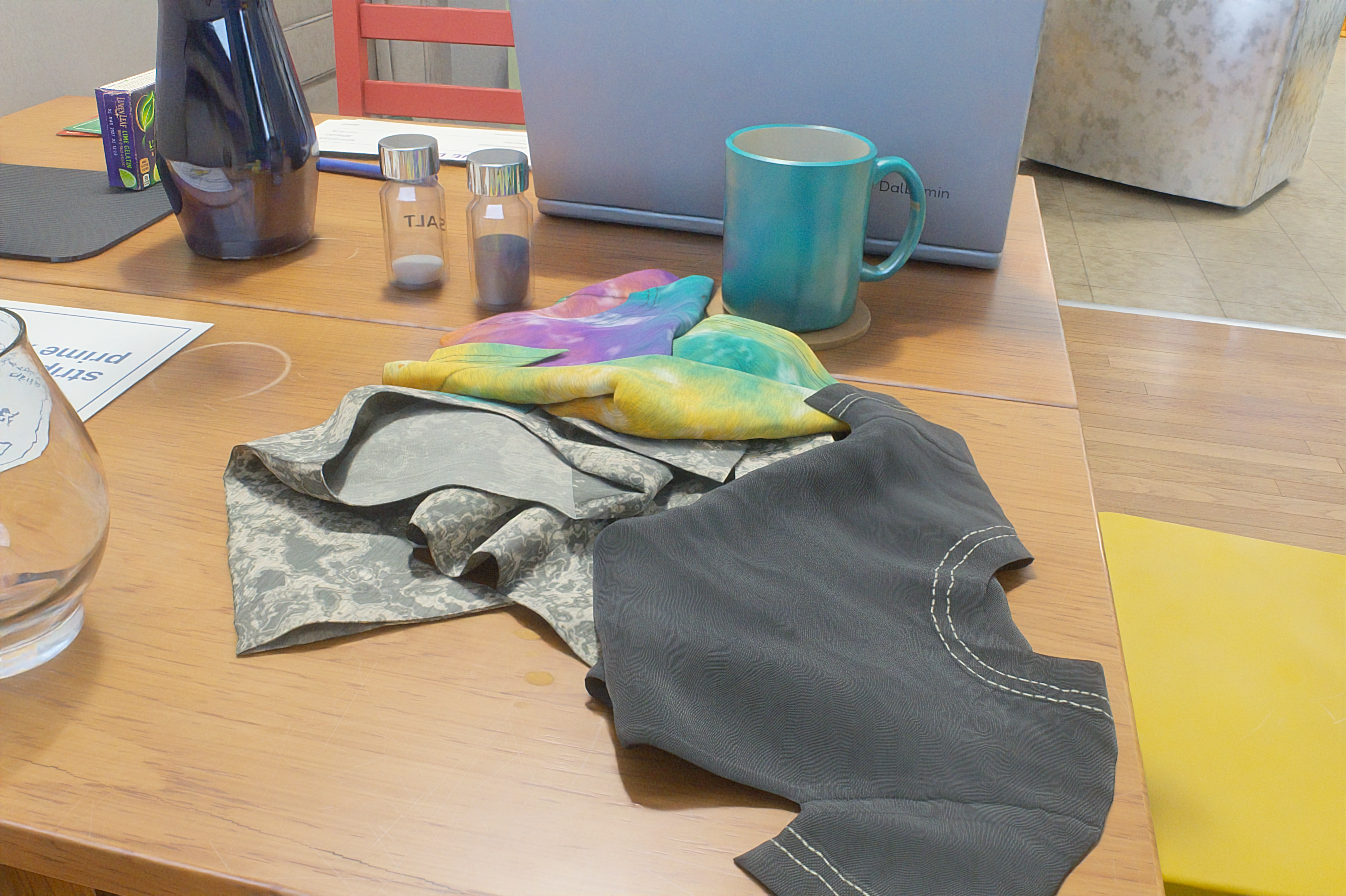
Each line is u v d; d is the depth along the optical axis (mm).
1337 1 3280
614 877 317
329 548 444
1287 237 3148
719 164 733
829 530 444
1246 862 687
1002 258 756
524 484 456
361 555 441
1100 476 1974
